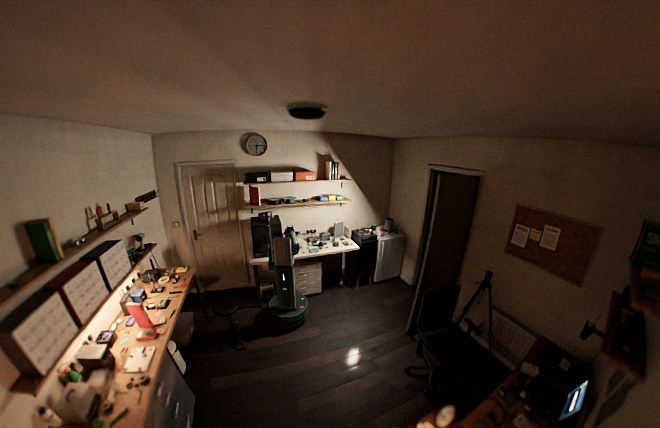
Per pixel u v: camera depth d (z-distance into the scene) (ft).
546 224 4.517
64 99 1.669
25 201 1.754
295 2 1.066
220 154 8.122
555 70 1.266
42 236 1.912
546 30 0.847
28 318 1.328
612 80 0.966
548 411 2.192
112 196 4.432
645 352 1.105
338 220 11.251
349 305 9.326
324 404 4.873
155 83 2.122
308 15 1.221
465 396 4.706
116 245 3.913
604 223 3.060
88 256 3.161
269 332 7.494
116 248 3.898
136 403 2.202
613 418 0.959
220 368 5.637
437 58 1.722
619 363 1.198
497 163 5.920
